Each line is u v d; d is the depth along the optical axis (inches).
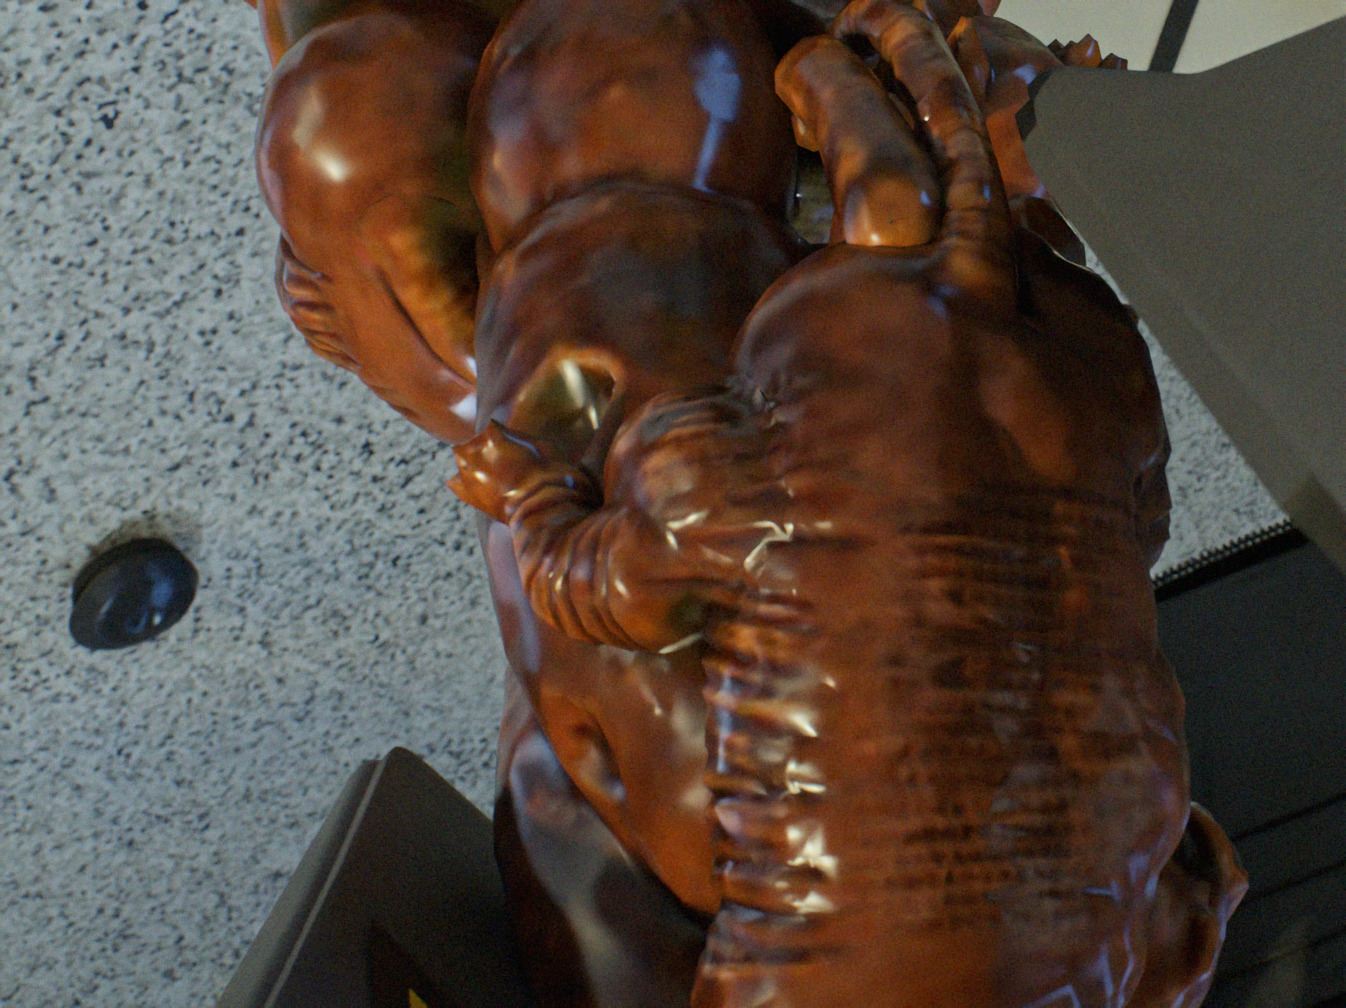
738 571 4.40
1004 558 4.38
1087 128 4.35
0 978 30.12
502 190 5.43
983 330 4.56
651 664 4.66
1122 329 4.68
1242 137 3.51
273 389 25.78
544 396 5.01
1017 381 4.50
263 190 5.80
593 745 4.83
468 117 5.60
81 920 30.20
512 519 4.70
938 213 4.69
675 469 4.48
